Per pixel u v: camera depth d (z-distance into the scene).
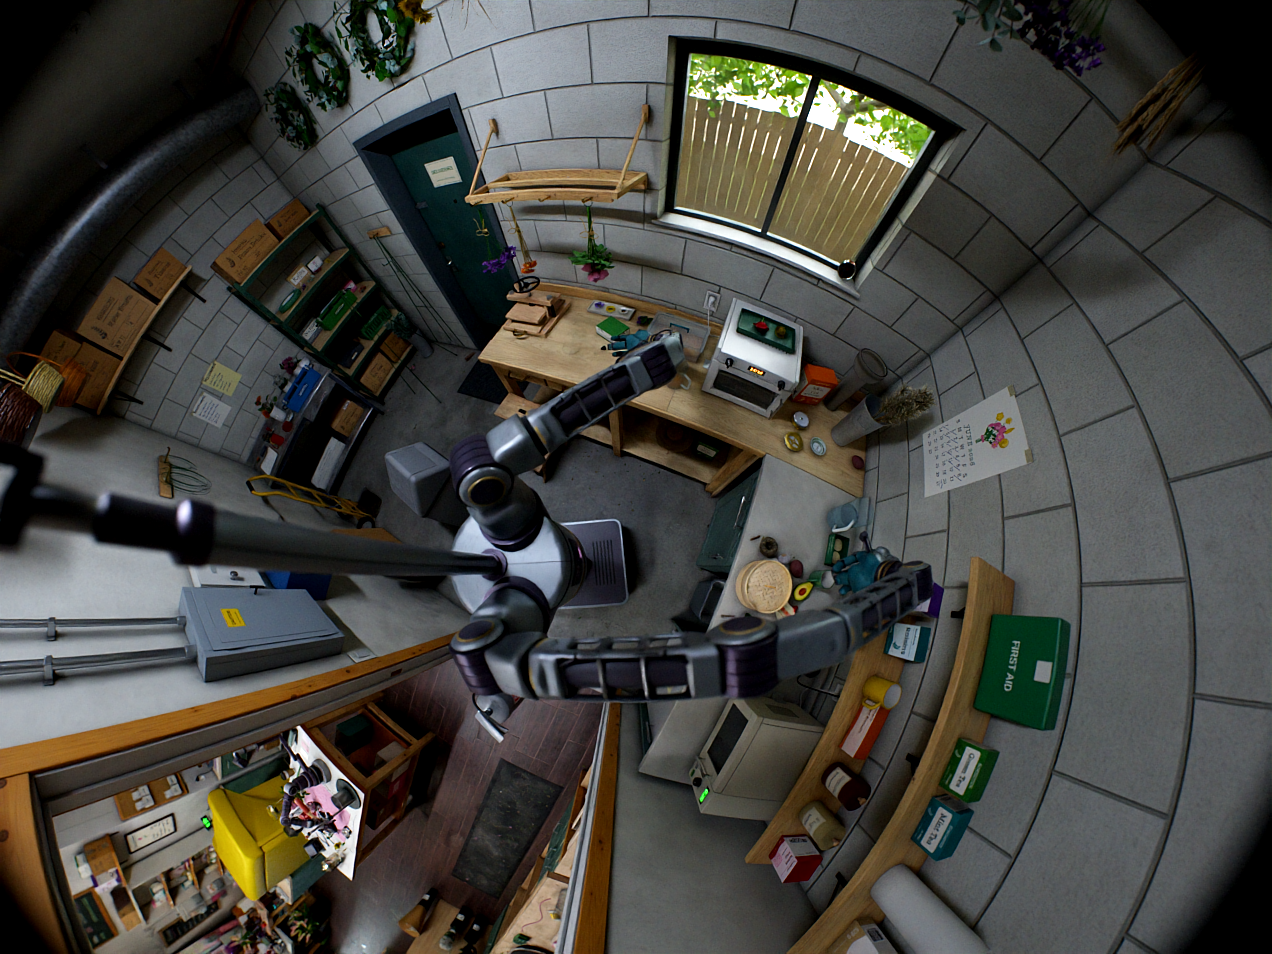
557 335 1.387
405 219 1.066
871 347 0.940
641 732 1.168
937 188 0.278
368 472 2.200
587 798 0.690
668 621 1.835
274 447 1.334
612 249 1.097
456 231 1.272
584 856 0.408
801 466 1.162
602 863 0.383
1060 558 0.197
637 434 2.037
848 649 0.305
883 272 0.626
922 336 0.724
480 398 2.339
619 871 0.371
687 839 0.523
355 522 2.068
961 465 0.563
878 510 0.972
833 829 0.325
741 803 0.585
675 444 1.971
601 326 1.319
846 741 0.486
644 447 2.009
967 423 0.552
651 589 1.898
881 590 0.351
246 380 1.105
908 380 0.907
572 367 1.323
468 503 0.538
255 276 0.719
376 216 1.015
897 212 0.455
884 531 0.894
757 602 0.933
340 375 1.891
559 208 0.929
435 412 2.332
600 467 2.135
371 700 1.477
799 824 0.424
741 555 1.072
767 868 0.389
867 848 0.261
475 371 2.428
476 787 1.441
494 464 0.523
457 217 1.159
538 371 1.324
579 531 1.733
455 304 1.890
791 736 0.650
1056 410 0.234
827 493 1.126
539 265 1.314
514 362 1.348
